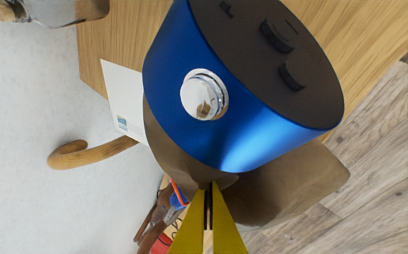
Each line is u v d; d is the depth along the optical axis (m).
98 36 0.302
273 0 0.158
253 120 0.101
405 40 0.143
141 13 0.246
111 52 0.302
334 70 0.155
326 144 1.043
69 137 0.435
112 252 1.086
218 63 0.092
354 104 0.175
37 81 0.322
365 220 1.104
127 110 0.339
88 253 0.840
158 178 1.036
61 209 0.543
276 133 0.105
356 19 0.151
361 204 1.078
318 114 0.113
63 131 0.414
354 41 0.157
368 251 1.174
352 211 1.120
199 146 0.124
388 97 0.834
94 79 0.352
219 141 0.116
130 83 0.307
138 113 0.328
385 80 0.816
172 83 0.114
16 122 0.329
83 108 0.424
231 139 0.113
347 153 1.009
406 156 0.889
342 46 0.162
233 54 0.099
